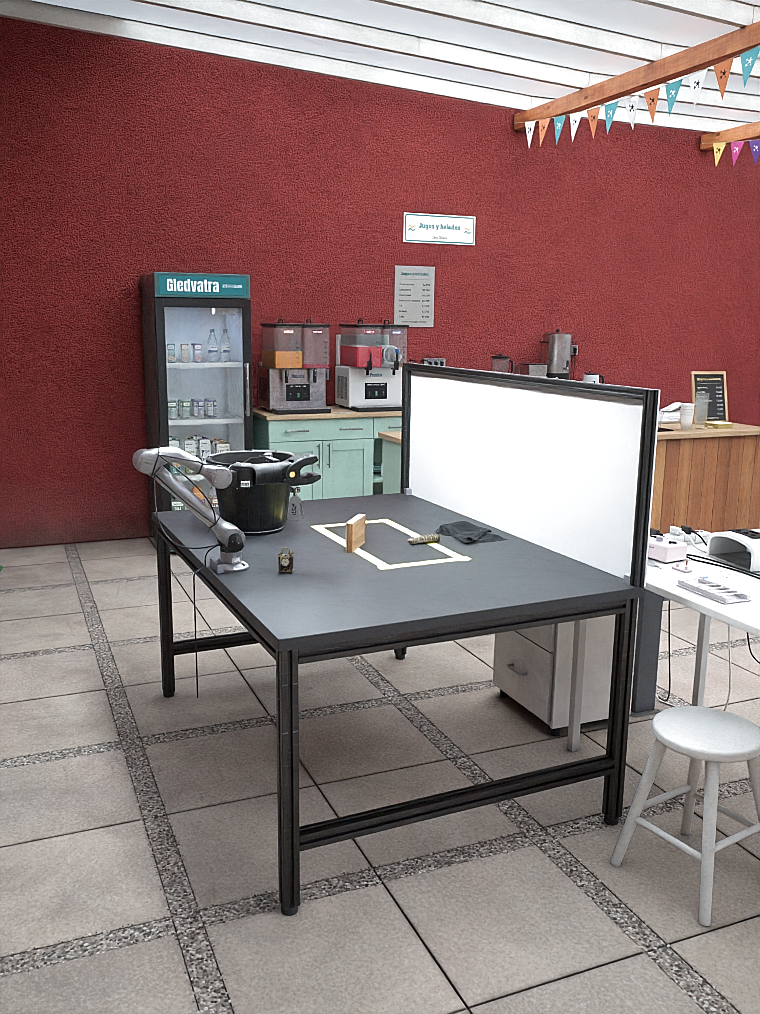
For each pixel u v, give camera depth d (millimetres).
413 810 2454
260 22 5125
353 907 2388
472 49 5641
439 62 5990
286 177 6222
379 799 2924
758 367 8192
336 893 2447
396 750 3257
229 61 5932
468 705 3643
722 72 4838
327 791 2969
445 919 2343
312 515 3539
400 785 3013
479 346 7053
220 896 2427
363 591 2563
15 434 5871
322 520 3454
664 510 5323
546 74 5867
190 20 5471
